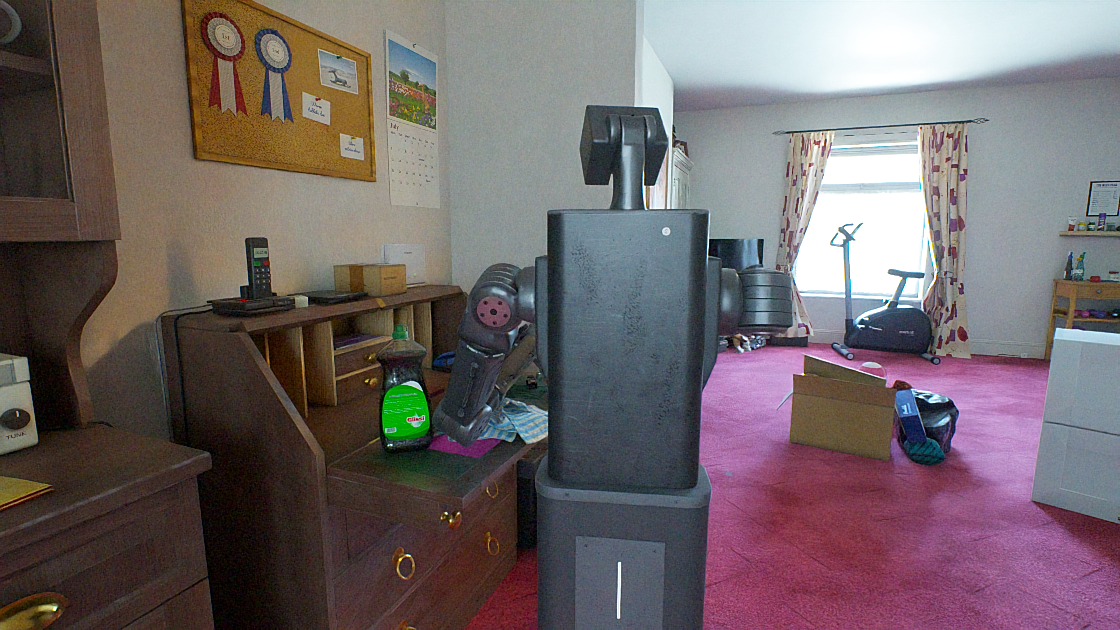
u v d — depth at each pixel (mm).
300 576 1053
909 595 1690
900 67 4336
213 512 1139
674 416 624
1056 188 4758
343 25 1587
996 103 4847
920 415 2849
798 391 2899
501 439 1131
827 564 1856
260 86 1332
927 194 5052
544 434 1176
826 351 5308
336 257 1616
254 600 1125
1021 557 1885
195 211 1207
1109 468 2106
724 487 2433
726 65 4329
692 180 6008
